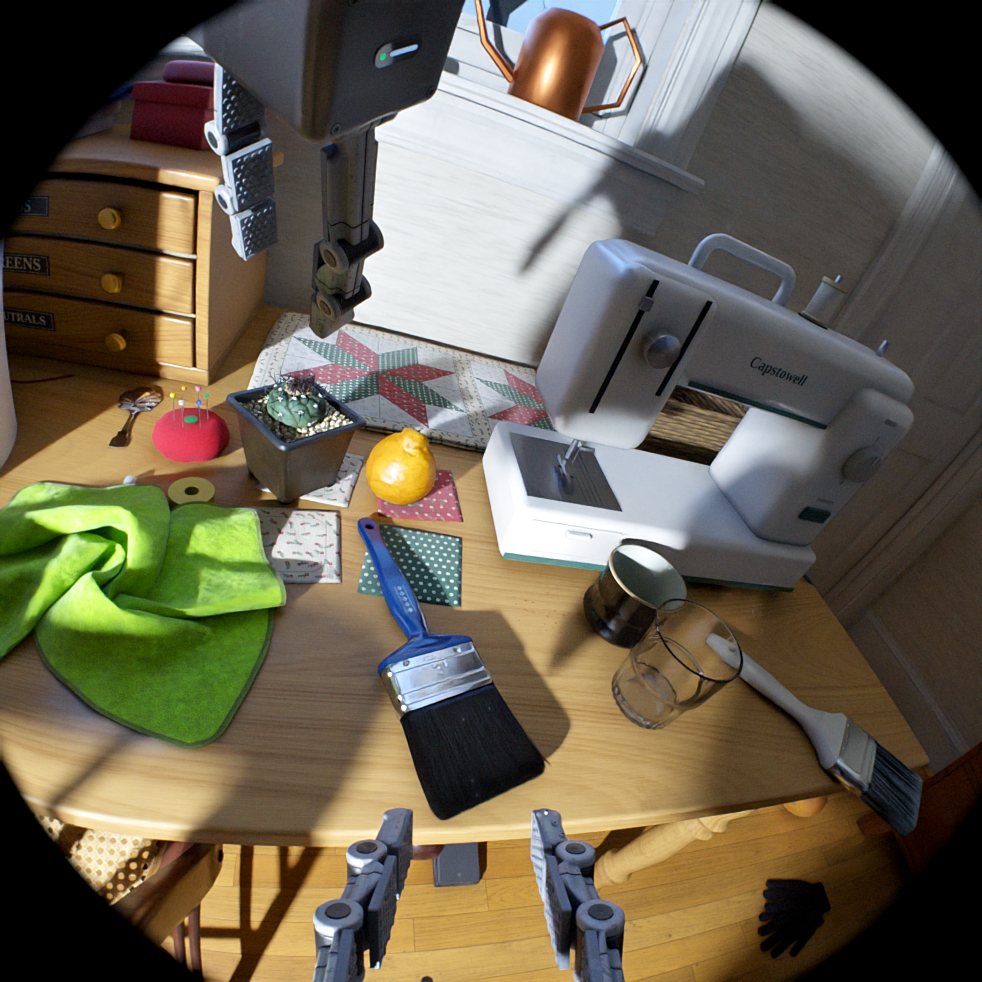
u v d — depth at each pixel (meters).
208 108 0.462
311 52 0.111
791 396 0.439
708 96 0.668
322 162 0.168
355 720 0.322
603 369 0.388
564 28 0.574
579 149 0.700
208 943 0.660
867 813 1.271
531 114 0.636
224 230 0.483
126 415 0.467
